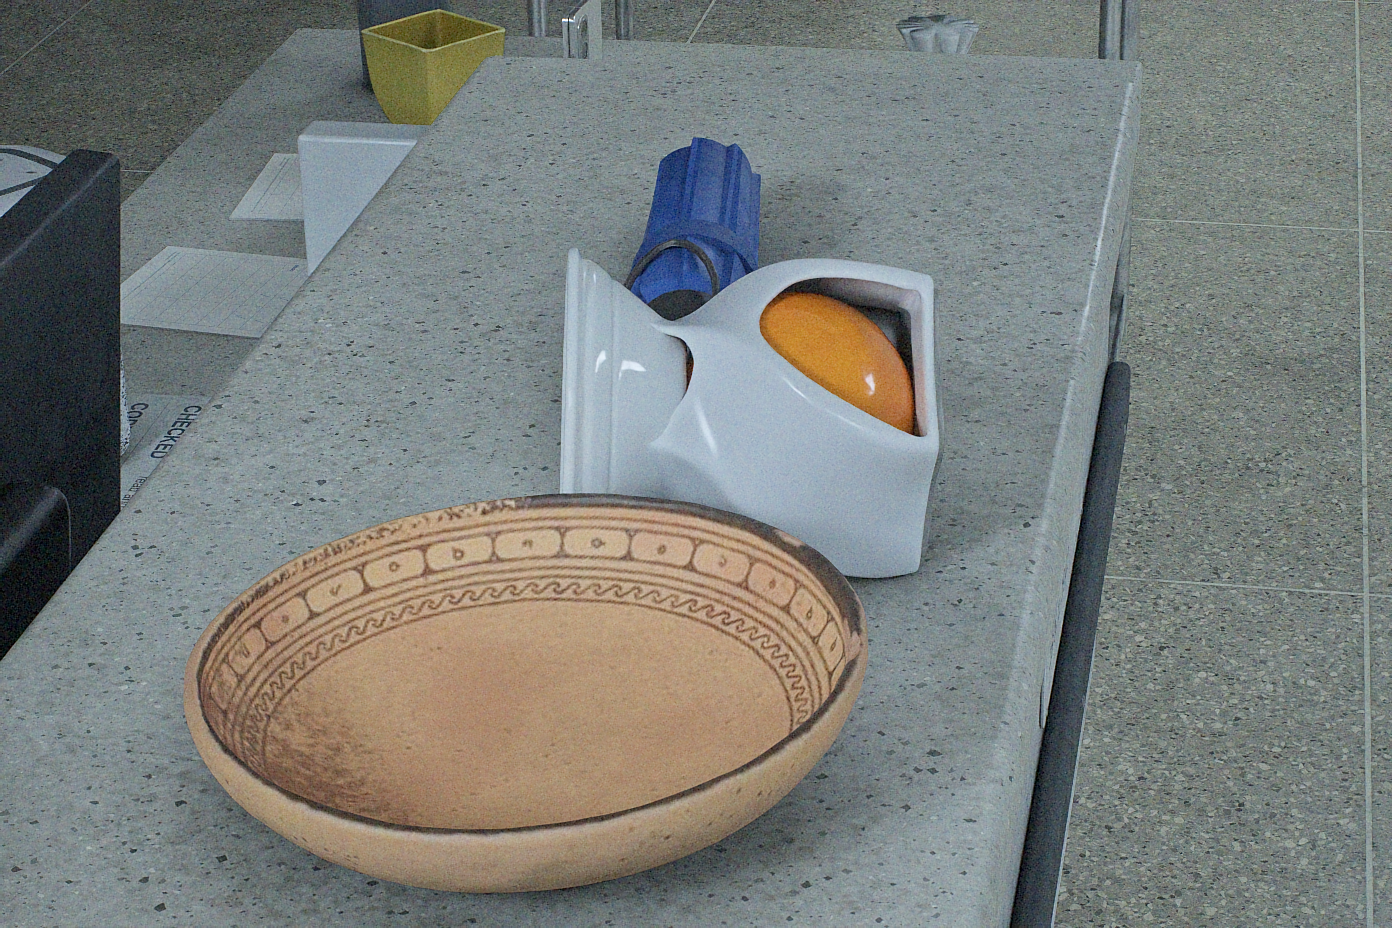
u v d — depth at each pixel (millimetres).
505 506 996
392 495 1113
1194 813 2956
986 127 1463
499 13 5362
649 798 904
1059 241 1327
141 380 2108
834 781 928
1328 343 3978
